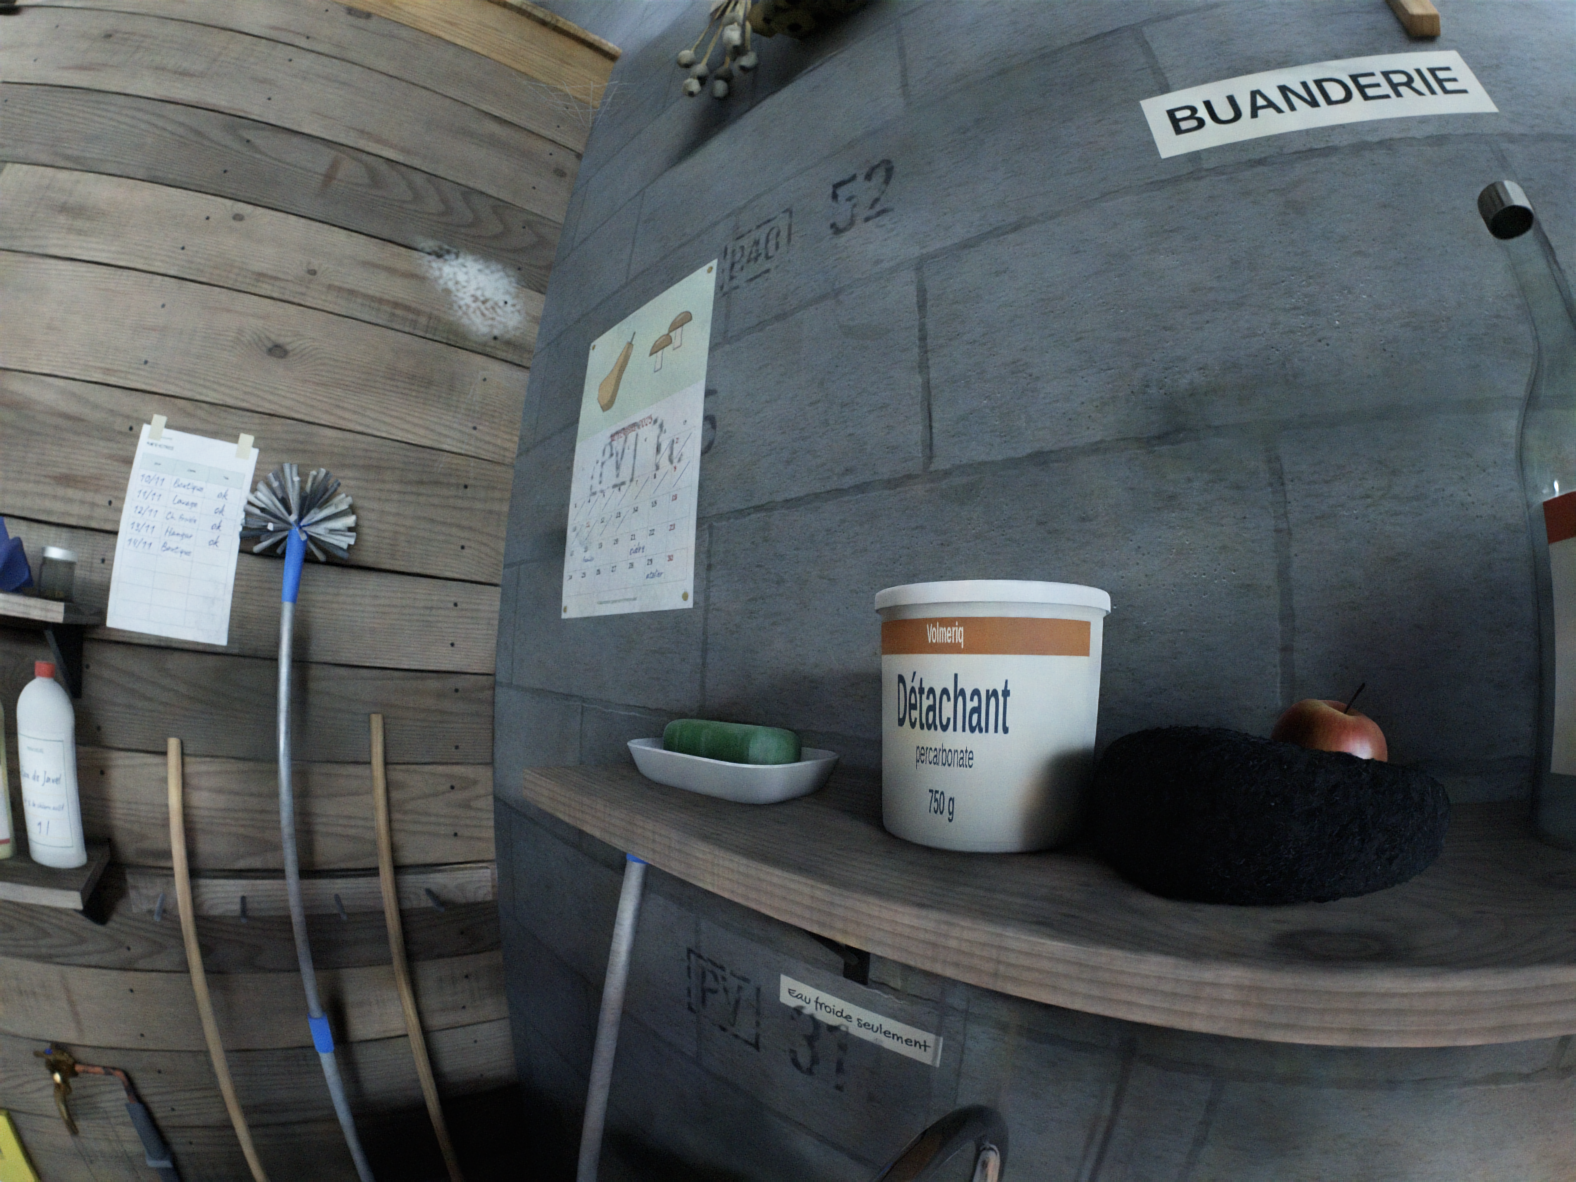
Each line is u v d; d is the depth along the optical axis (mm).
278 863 687
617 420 799
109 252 452
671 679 656
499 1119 863
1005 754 240
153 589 577
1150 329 355
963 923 170
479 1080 858
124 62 337
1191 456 335
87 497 487
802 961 496
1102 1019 321
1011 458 422
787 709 540
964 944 168
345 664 831
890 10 546
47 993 301
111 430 511
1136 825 183
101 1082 317
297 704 748
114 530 526
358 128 756
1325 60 235
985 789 240
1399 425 240
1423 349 225
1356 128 232
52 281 378
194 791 602
